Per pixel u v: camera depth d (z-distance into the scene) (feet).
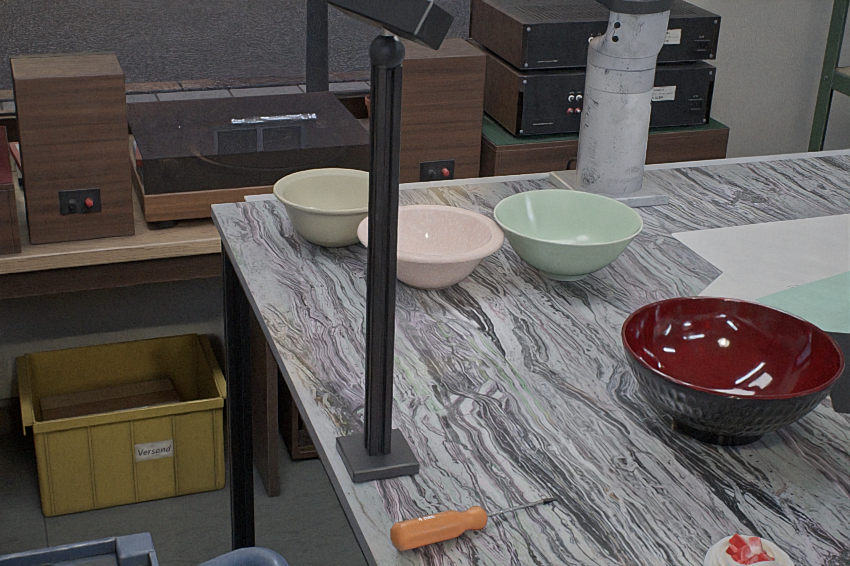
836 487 3.489
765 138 10.140
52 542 7.725
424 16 2.812
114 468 7.964
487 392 3.911
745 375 3.903
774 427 3.519
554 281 4.716
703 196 5.647
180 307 8.979
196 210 7.324
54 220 7.039
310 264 4.776
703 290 4.687
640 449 3.635
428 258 4.381
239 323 5.473
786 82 9.984
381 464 3.438
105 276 7.222
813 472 3.556
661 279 4.772
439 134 7.643
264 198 5.439
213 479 8.253
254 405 8.389
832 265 4.953
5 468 8.455
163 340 8.757
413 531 3.087
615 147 5.399
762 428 3.499
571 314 4.456
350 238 4.856
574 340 4.267
